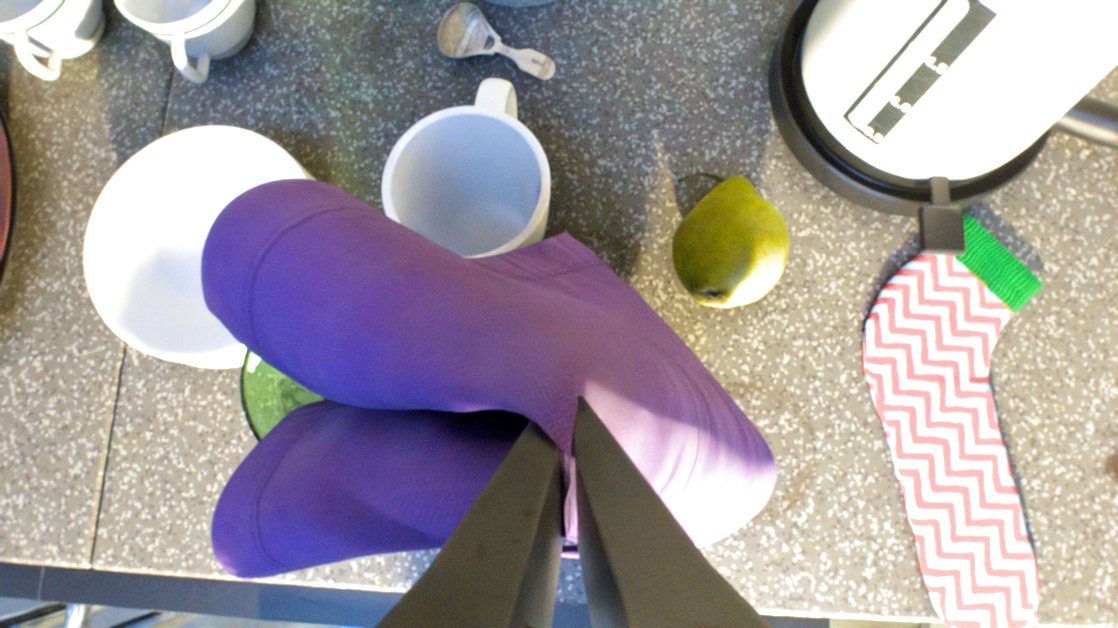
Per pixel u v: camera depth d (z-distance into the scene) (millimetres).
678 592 63
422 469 123
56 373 441
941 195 397
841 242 436
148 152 405
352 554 146
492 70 469
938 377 412
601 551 71
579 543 92
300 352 148
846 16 367
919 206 417
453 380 107
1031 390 413
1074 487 401
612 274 338
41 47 455
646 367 150
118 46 486
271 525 155
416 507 121
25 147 474
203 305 397
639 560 67
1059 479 402
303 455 161
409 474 125
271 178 404
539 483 80
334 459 149
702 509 231
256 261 158
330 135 465
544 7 477
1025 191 437
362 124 466
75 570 466
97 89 480
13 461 430
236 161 408
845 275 431
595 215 446
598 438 89
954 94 335
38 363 442
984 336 416
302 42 480
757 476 294
